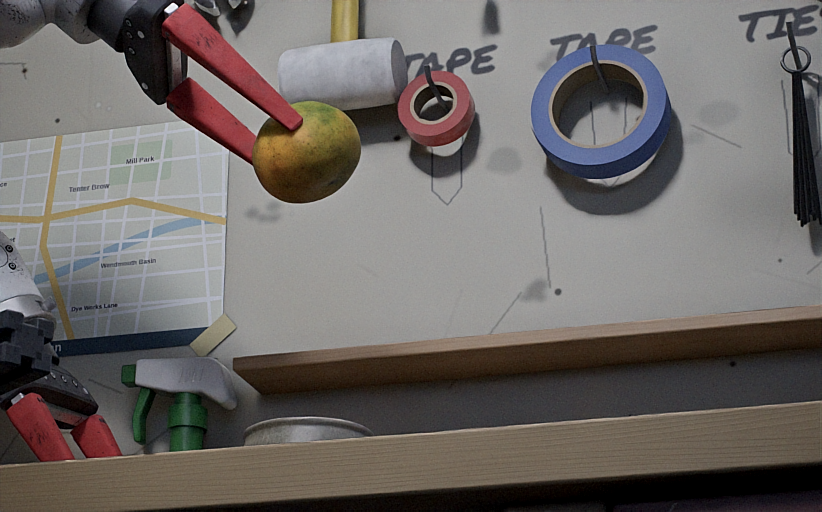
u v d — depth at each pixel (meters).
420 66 1.908
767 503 1.178
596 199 1.820
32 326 1.143
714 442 1.185
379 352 1.749
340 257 1.866
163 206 1.929
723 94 1.820
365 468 1.235
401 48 1.880
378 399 1.812
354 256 1.863
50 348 1.728
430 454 1.227
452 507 1.249
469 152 1.867
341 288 1.856
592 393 1.763
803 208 1.736
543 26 1.888
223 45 1.576
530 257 1.818
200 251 1.904
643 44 1.856
